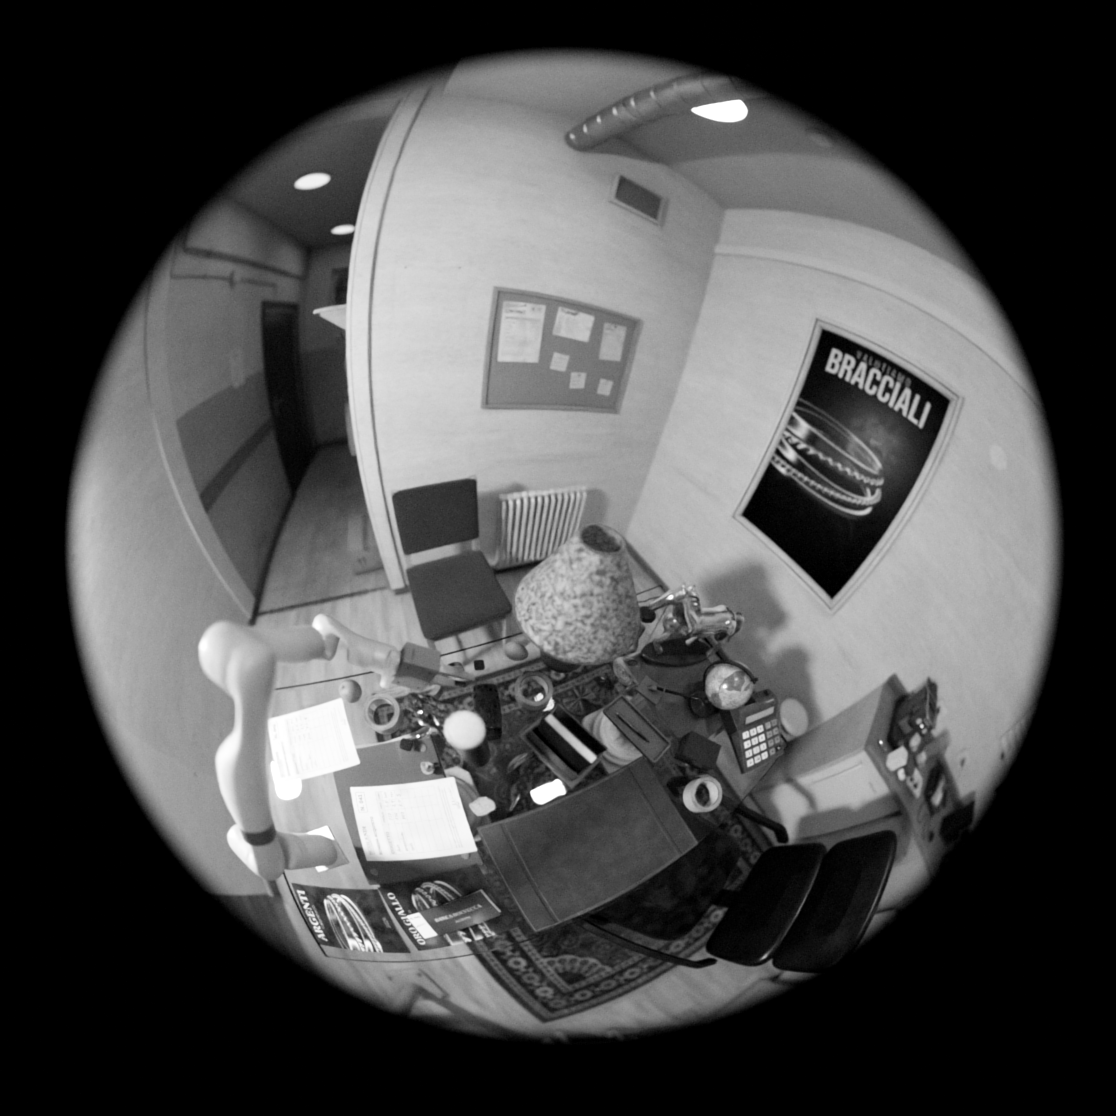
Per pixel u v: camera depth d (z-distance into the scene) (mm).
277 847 137
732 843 594
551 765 651
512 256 876
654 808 576
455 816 498
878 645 883
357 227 479
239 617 1114
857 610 1006
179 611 548
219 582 958
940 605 569
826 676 1160
